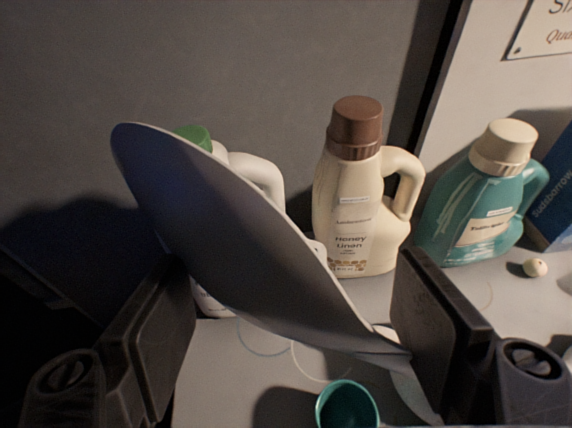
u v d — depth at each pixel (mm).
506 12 362
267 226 67
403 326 98
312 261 67
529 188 450
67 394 56
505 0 352
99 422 51
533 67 421
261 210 66
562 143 464
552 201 491
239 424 378
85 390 57
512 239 475
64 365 63
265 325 94
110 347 66
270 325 91
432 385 79
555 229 491
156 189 75
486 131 372
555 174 481
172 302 89
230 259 75
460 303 73
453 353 69
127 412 66
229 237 71
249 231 68
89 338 1373
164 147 68
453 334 69
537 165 411
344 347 89
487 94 441
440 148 504
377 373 409
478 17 361
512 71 420
